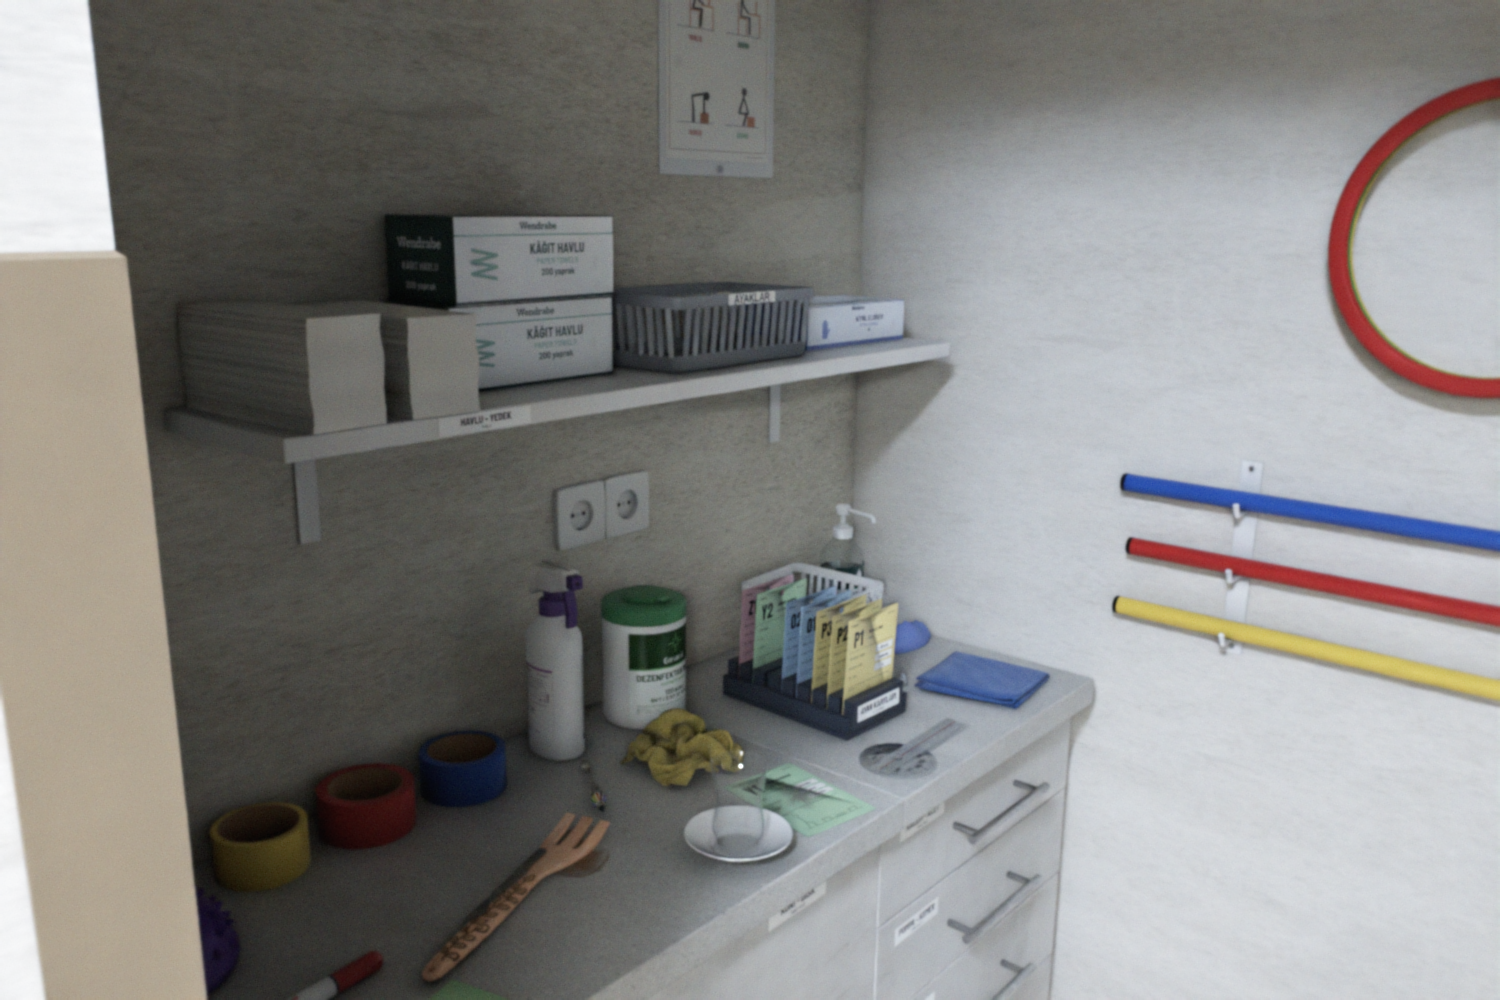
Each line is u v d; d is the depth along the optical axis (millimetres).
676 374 1430
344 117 1253
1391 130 1403
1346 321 1468
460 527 1452
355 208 1279
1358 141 1478
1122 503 1757
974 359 1873
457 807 1380
